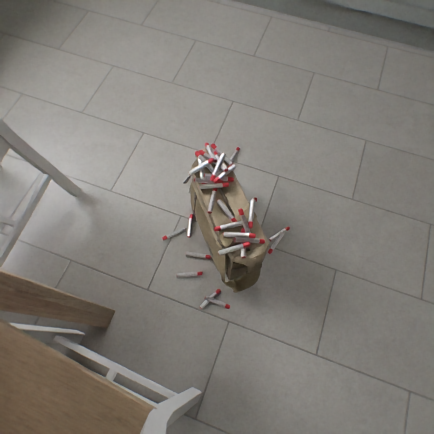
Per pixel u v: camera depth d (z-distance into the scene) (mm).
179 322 1031
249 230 872
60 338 827
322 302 1060
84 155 1275
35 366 567
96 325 927
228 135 1320
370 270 1104
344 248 1134
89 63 1468
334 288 1079
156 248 1127
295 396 952
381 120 1358
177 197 1206
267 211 1187
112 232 1149
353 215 1185
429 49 1506
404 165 1272
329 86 1429
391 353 1001
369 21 1490
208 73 1452
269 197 1210
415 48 1522
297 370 979
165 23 1578
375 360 992
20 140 854
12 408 541
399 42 1525
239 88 1419
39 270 1092
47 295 629
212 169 935
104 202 1195
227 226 875
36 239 1135
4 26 1557
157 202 1197
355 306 1056
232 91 1412
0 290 498
